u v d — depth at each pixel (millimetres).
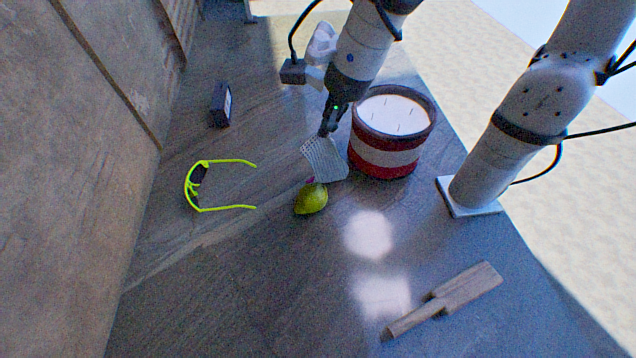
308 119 823
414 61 2373
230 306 514
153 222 624
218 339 482
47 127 663
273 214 630
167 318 504
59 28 761
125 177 945
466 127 1870
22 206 573
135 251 583
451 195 629
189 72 988
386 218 617
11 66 594
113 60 1121
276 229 607
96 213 780
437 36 2622
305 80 435
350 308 507
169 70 1718
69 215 685
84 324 680
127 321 503
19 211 564
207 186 681
